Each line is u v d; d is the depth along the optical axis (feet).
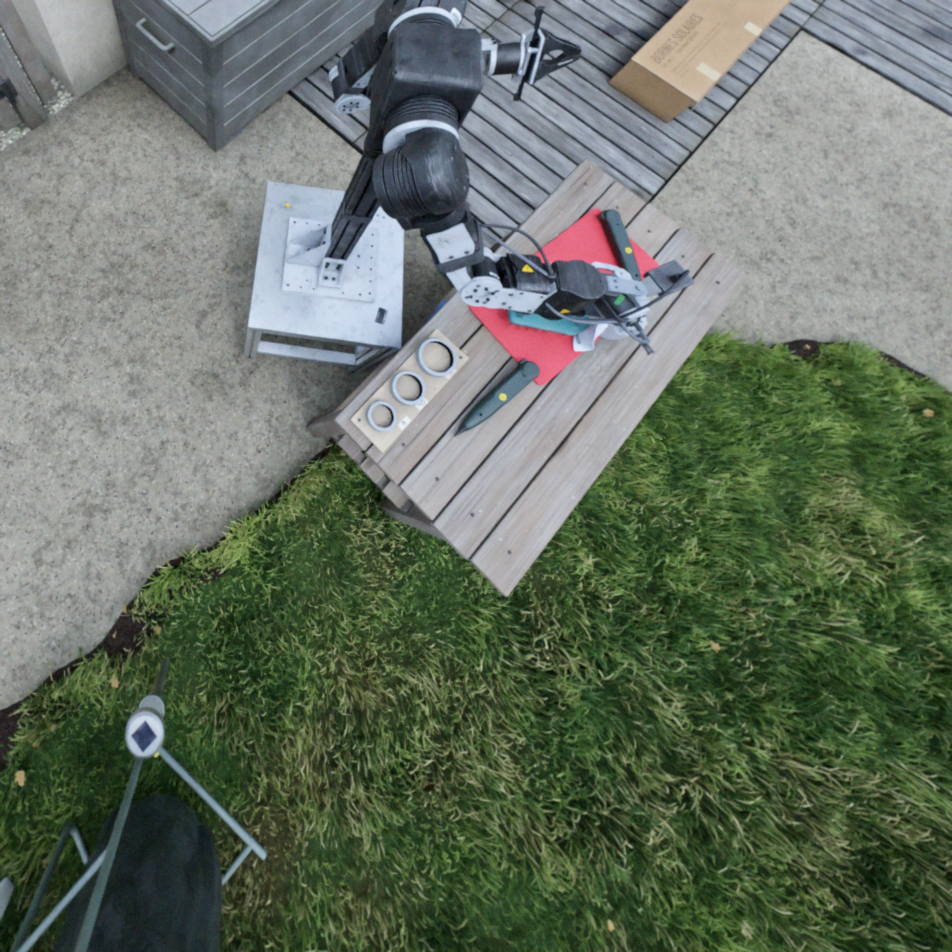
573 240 3.645
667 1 7.640
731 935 4.092
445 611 4.884
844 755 4.350
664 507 5.175
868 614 4.875
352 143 6.785
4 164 6.647
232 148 6.734
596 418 3.221
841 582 4.851
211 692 4.607
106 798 4.325
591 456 3.140
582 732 4.489
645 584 4.963
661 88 6.608
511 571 2.919
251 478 5.288
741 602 4.800
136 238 6.266
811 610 4.829
